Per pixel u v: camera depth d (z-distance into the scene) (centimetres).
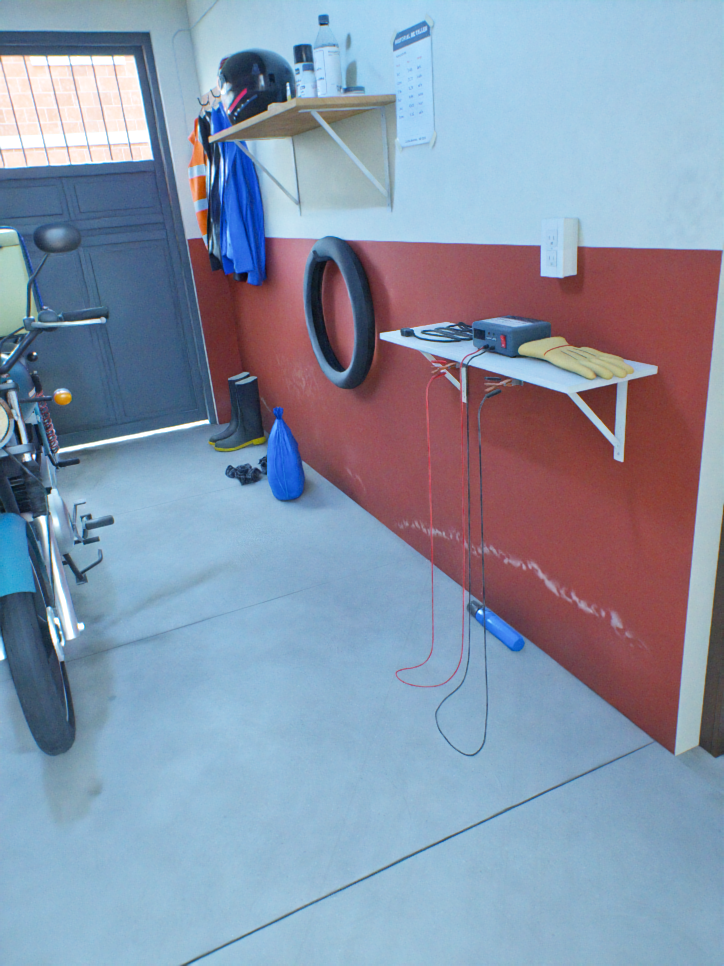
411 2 190.8
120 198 395.1
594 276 152.4
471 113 177.9
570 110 148.1
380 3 204.7
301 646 216.9
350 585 248.2
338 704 190.7
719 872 137.0
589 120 144.1
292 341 343.3
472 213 186.9
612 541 166.5
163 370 432.5
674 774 159.4
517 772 163.5
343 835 151.7
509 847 145.5
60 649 179.6
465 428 214.7
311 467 361.5
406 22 194.9
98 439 428.2
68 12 354.2
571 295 160.1
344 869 144.2
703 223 125.9
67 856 153.4
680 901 132.4
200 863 148.5
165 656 218.4
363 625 224.6
